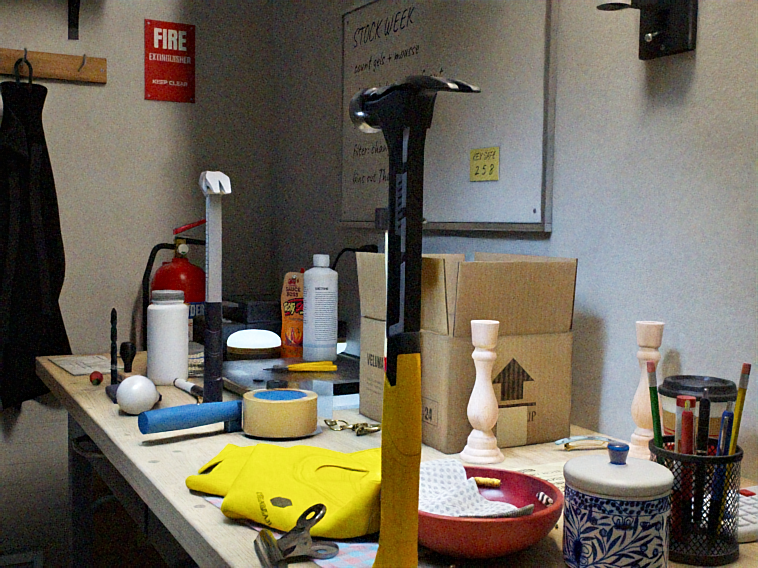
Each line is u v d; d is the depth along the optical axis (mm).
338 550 781
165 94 2251
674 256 1153
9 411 2130
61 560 2211
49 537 2194
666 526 740
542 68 1367
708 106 1100
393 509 682
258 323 1849
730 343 1077
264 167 2395
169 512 939
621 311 1240
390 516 685
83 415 1387
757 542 836
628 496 721
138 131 2230
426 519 748
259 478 895
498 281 1145
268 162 2399
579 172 1312
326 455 993
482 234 1535
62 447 2194
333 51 2051
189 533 873
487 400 1098
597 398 1286
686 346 1138
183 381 1538
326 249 2103
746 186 1053
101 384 1584
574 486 750
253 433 1195
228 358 1763
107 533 2194
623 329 1237
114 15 2183
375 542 815
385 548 692
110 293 2224
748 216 1051
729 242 1076
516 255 1338
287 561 769
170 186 2277
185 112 2283
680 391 978
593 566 735
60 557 2210
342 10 1969
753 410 1049
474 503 842
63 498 2204
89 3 2153
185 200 2298
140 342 2268
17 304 2042
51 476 2186
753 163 1044
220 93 2323
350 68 1950
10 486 2143
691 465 778
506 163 1452
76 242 2177
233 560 770
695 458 769
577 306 1321
